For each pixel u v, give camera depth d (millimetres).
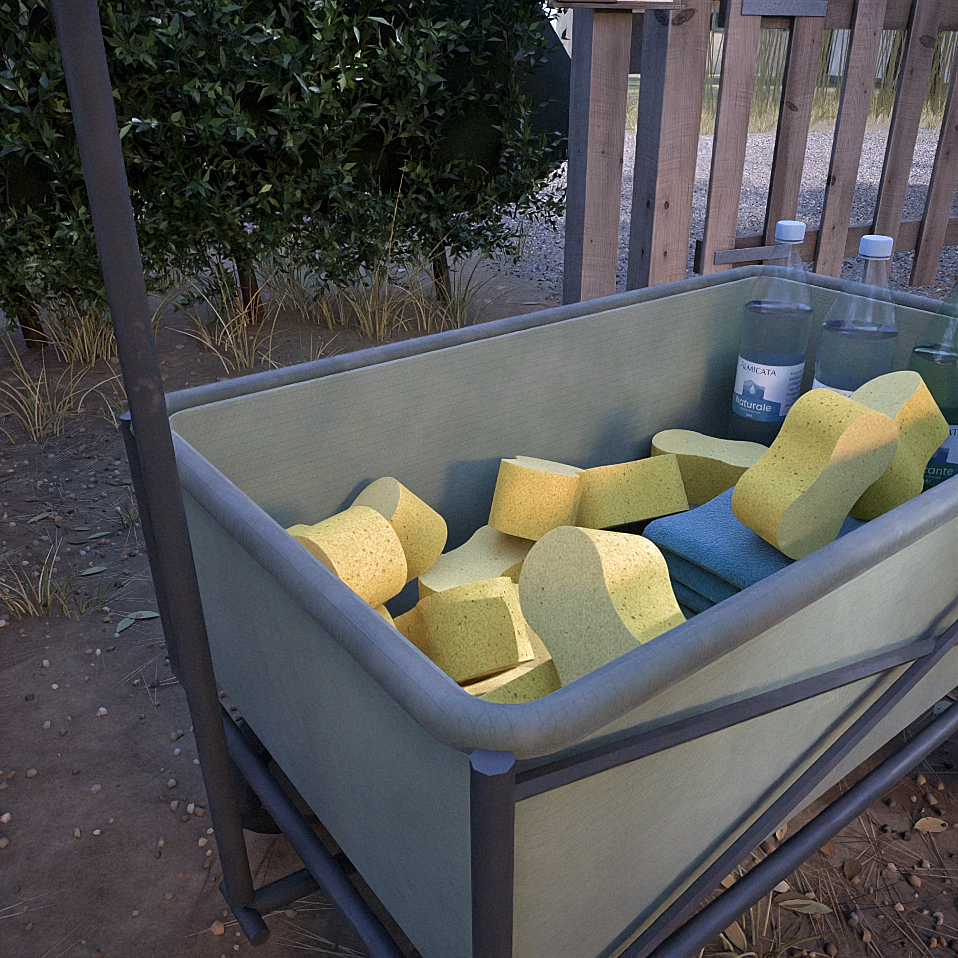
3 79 1865
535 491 818
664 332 1072
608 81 1784
